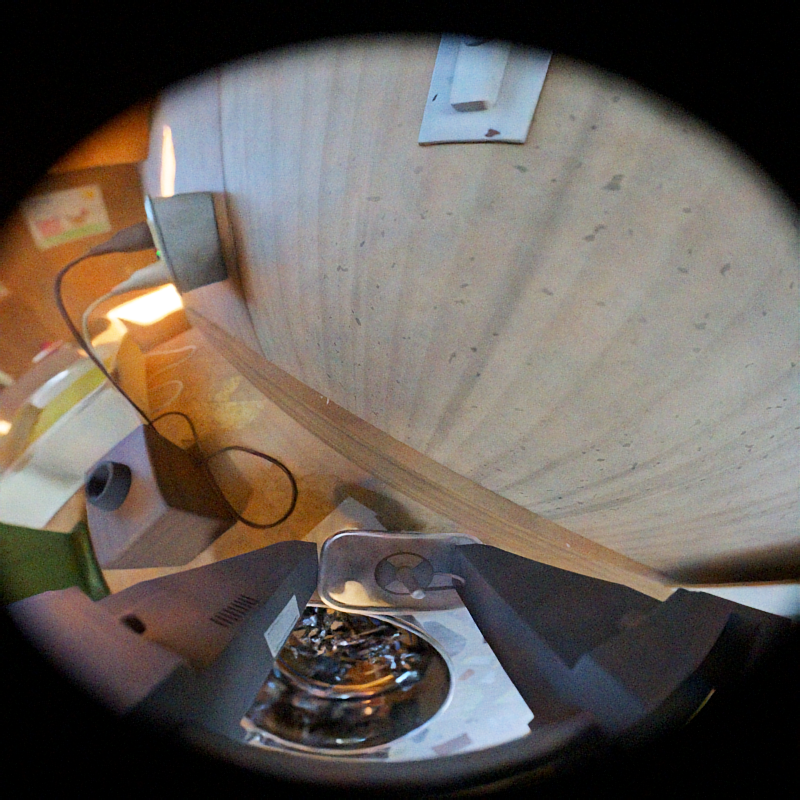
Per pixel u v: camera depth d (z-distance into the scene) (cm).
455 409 9.1
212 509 11.8
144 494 6.5
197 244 6.5
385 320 7.5
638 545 6.8
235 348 19.8
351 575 6.4
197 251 7.0
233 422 21.9
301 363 14.6
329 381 14.0
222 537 12.6
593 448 6.0
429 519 18.0
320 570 6.1
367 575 6.5
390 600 5.8
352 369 11.3
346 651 7.0
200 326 30.8
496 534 14.5
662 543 5.3
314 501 17.7
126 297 27.8
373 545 7.6
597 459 6.1
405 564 7.1
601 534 8.7
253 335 16.8
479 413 8.4
